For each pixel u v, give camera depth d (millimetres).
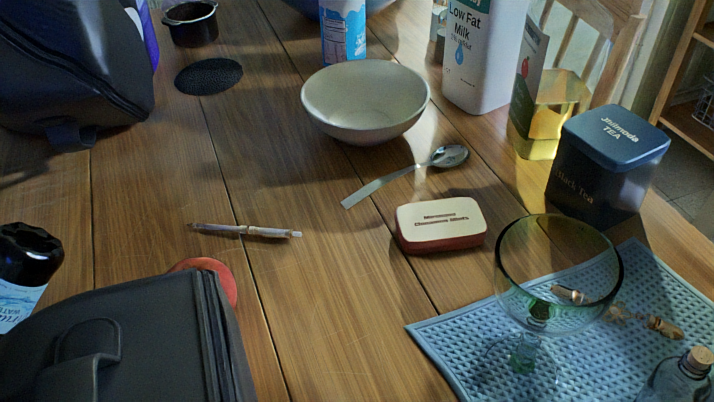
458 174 694
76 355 334
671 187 1757
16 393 324
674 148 1900
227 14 1048
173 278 388
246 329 537
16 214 663
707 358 388
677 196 1726
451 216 610
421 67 885
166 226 642
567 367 497
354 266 590
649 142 562
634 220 628
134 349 341
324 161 720
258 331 535
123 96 624
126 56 654
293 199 669
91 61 569
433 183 683
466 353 510
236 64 895
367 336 527
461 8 707
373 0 916
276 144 749
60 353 336
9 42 558
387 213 647
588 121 591
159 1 1103
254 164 719
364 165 712
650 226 620
